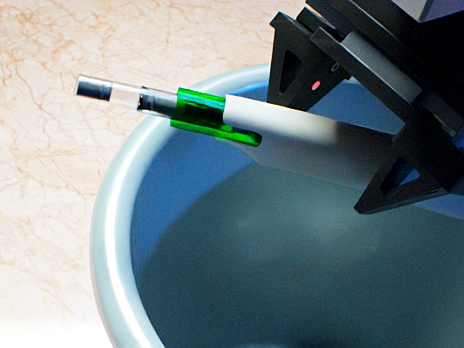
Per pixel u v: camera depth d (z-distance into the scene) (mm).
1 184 789
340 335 690
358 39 351
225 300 662
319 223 609
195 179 530
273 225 608
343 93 518
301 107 408
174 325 639
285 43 391
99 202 442
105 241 426
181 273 596
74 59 884
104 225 432
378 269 623
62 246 759
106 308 411
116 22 922
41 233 764
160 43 910
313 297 670
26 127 828
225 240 603
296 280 658
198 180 534
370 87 349
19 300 727
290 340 715
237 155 540
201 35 923
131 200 446
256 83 501
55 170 803
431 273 593
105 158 816
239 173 555
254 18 949
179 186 520
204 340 692
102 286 416
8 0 928
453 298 585
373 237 605
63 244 760
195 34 923
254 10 957
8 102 844
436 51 337
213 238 594
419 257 593
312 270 647
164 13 938
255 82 500
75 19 919
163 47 907
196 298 638
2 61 874
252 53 916
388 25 345
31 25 908
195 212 556
